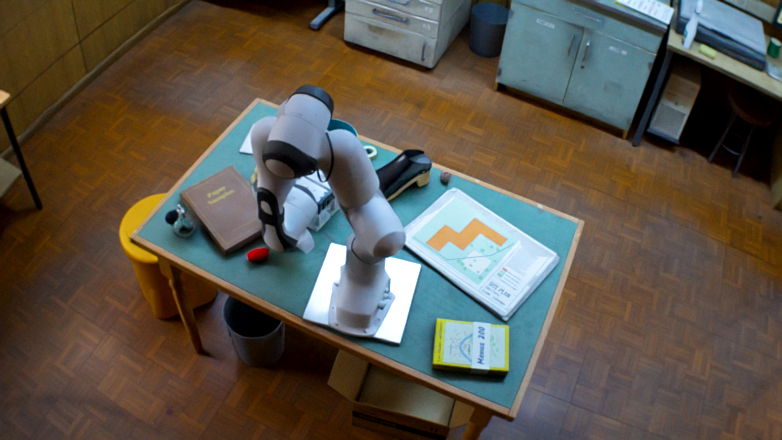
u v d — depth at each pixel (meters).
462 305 1.887
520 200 2.188
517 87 3.714
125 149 3.278
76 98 3.543
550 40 3.407
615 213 3.234
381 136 3.479
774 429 2.395
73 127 3.370
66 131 3.345
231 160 2.211
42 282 2.660
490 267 1.973
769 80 2.958
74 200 3.010
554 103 3.755
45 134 3.319
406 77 3.848
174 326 2.600
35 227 2.868
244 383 2.460
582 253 3.040
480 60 4.034
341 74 3.822
